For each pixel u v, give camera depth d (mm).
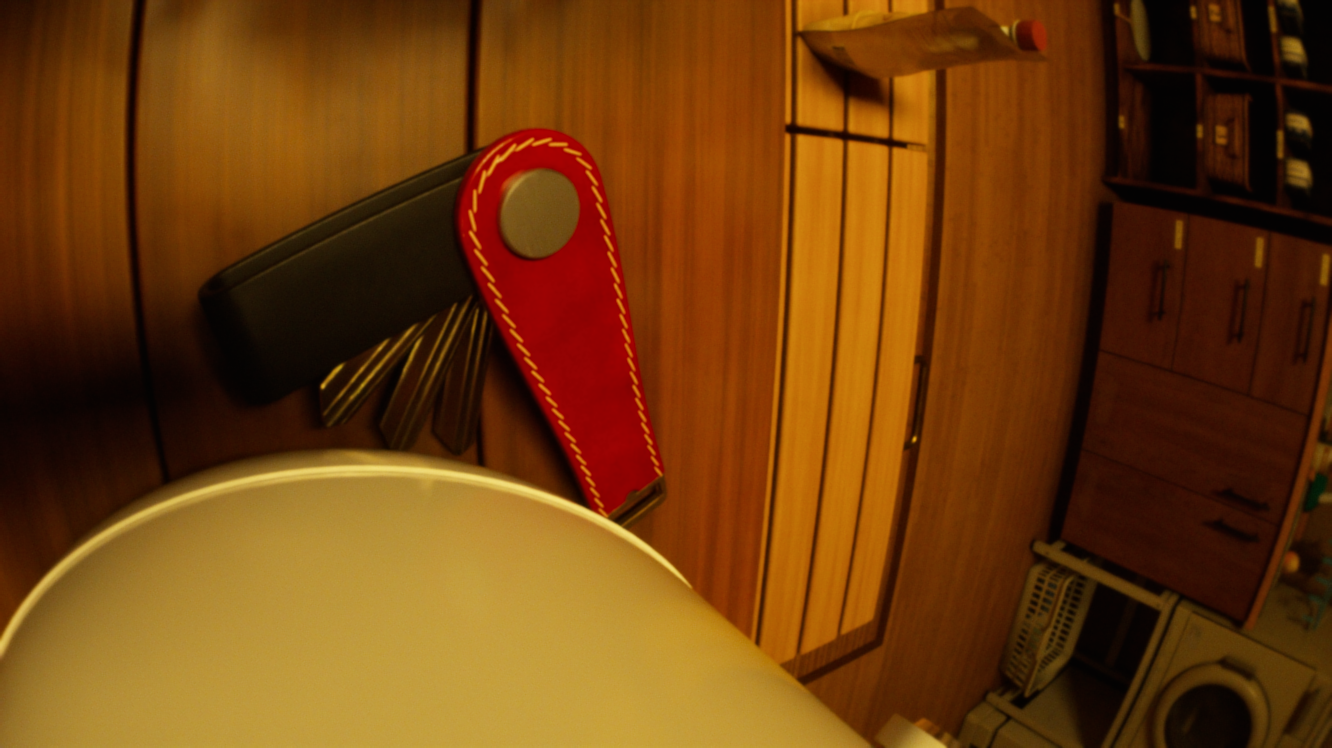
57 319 109
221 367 132
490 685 60
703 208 185
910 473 1497
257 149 126
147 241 117
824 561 727
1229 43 1246
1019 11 1370
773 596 698
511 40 147
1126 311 1675
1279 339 1243
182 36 109
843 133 611
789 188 591
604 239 151
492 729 54
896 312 688
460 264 136
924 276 1361
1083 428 1911
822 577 733
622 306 161
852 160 610
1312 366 1155
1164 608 1547
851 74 586
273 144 127
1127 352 1688
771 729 67
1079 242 1722
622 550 111
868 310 665
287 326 117
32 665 56
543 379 155
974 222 1417
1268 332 1272
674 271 185
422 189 138
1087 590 2116
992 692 2157
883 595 1575
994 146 1404
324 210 137
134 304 119
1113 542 1767
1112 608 2191
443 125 145
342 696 54
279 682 54
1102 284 1794
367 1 128
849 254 634
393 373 154
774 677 87
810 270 613
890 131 634
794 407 644
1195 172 1722
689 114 176
